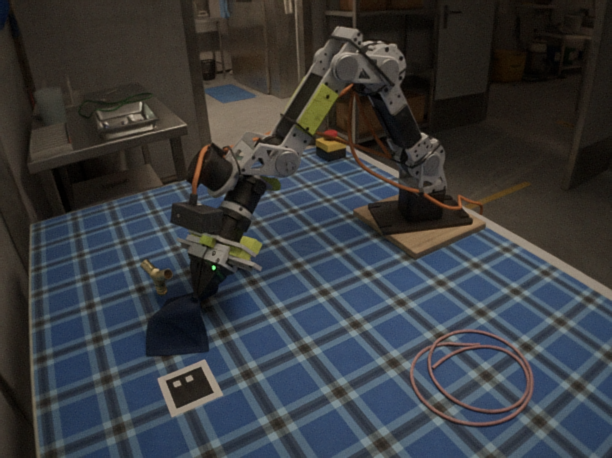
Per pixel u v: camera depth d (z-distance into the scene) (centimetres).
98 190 197.2
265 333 69.6
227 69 636.7
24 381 93.3
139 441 53.0
